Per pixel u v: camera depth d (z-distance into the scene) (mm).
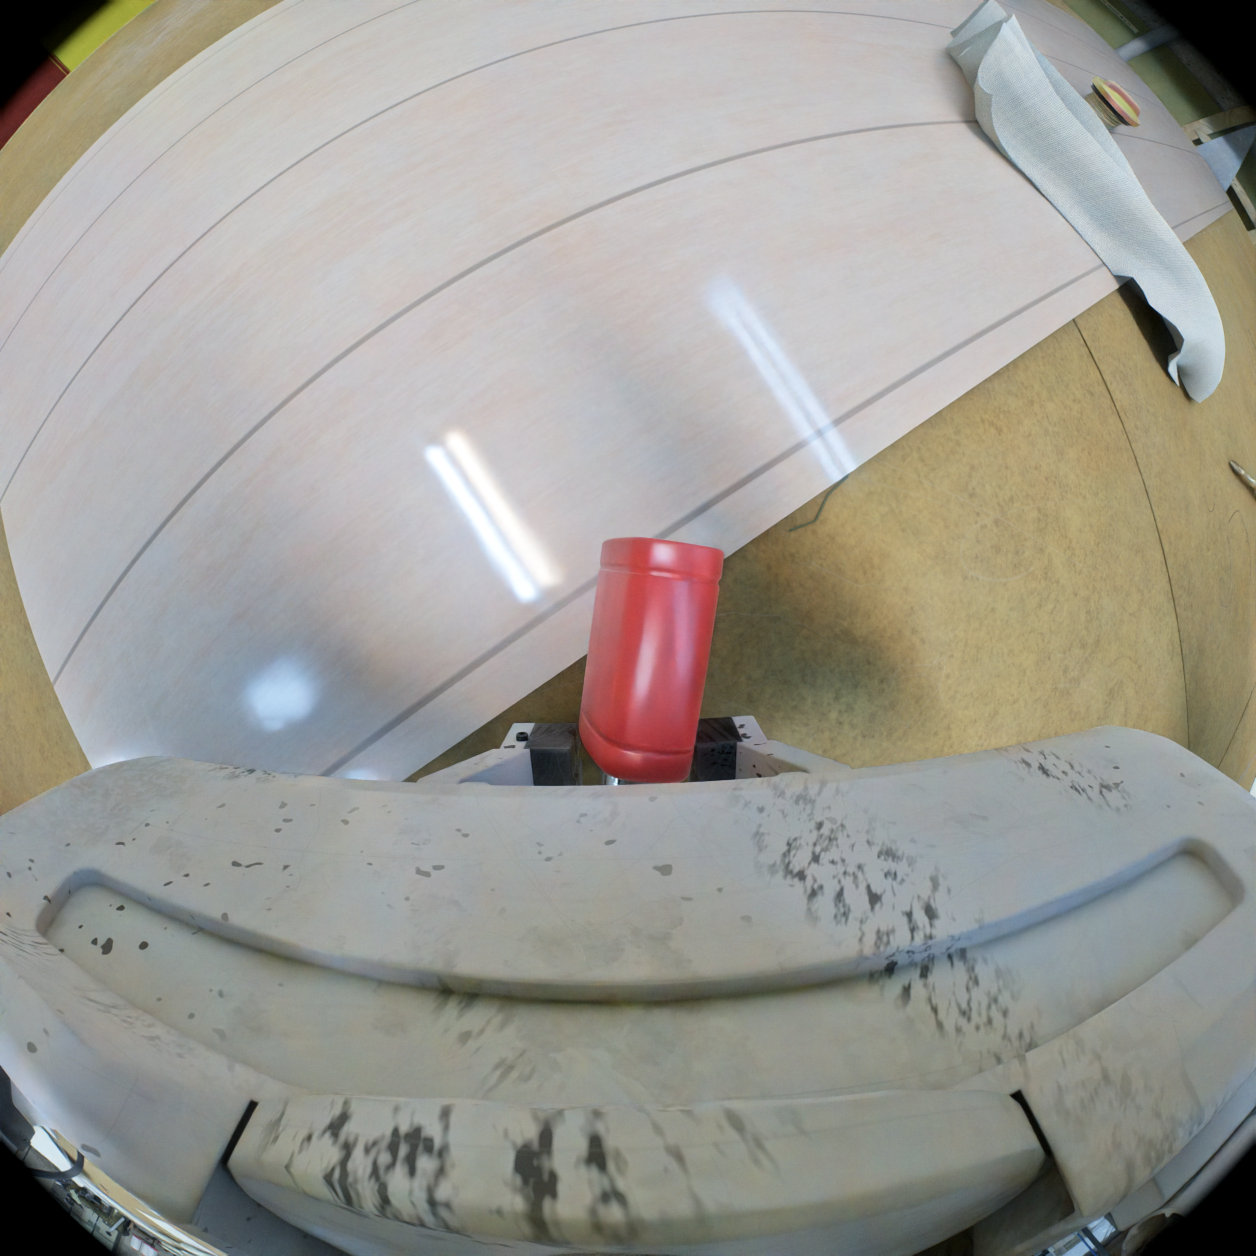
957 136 137
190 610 128
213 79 92
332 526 131
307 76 104
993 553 158
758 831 59
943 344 145
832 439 144
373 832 59
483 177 124
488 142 122
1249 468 189
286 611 132
